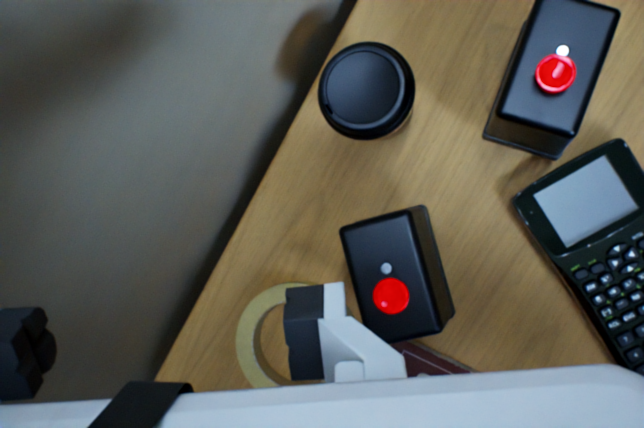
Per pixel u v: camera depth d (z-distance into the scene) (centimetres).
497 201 48.0
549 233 45.0
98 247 37.9
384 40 49.9
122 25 28.9
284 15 44.1
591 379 9.9
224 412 9.9
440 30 48.8
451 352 49.1
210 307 54.0
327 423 9.5
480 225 48.3
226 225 56.6
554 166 47.0
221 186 50.4
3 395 14.7
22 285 32.8
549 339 47.3
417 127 49.4
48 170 29.7
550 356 47.3
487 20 47.9
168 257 48.4
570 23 34.8
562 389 9.7
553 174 44.9
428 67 49.1
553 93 35.2
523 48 35.4
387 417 9.5
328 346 13.5
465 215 48.6
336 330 13.1
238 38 39.7
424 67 49.1
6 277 31.1
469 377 10.3
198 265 55.6
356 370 11.7
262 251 52.7
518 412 9.4
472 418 9.3
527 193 45.4
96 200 34.9
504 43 47.7
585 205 44.9
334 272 51.2
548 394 9.6
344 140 50.8
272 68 47.1
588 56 34.5
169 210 44.0
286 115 55.4
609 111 46.0
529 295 47.6
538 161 47.2
